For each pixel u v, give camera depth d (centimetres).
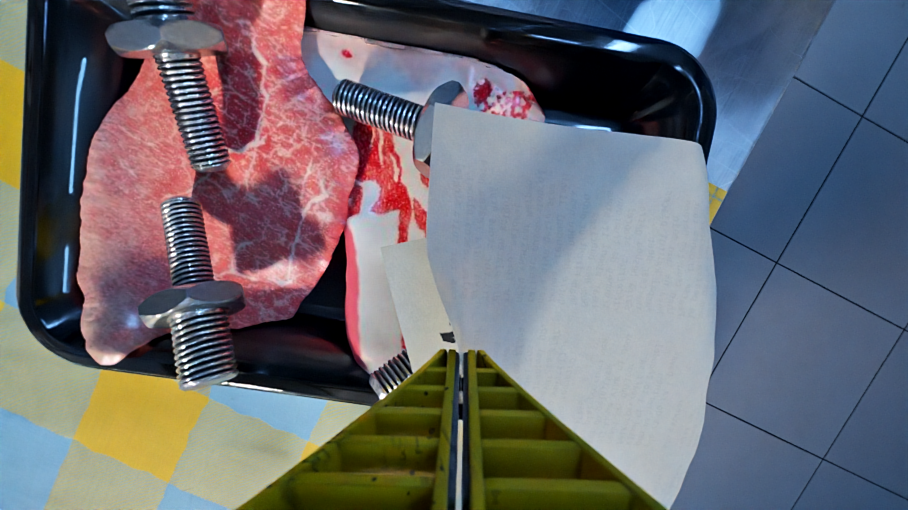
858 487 120.0
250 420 17.0
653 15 15.7
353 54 13.7
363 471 6.1
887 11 103.8
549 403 11.6
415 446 6.0
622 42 12.8
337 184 13.7
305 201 13.8
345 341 15.5
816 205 109.2
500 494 5.2
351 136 14.0
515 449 6.0
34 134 12.5
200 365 11.6
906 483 120.4
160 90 13.6
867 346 114.7
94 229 13.7
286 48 13.0
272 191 13.7
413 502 5.2
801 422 116.8
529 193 11.0
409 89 13.8
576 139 11.2
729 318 112.3
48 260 13.3
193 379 11.5
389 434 7.0
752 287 111.4
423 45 13.6
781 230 109.8
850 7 103.3
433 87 13.8
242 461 17.2
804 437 117.4
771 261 110.7
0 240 15.8
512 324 10.9
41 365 16.4
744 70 16.1
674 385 12.3
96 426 16.8
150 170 14.1
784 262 110.9
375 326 14.3
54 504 17.2
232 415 16.9
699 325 12.0
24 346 16.3
